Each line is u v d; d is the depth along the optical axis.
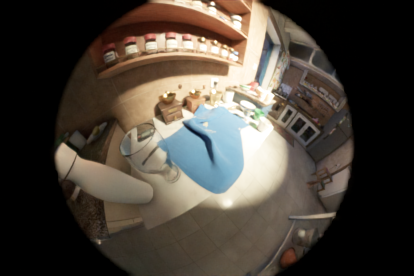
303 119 1.124
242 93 0.598
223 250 0.360
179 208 0.177
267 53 0.702
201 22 0.126
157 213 0.156
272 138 1.485
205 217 0.633
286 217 0.460
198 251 0.358
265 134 0.404
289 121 1.562
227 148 0.320
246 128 0.424
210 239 0.461
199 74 0.446
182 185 0.224
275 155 1.173
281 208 0.572
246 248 0.335
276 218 0.502
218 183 0.226
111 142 0.224
